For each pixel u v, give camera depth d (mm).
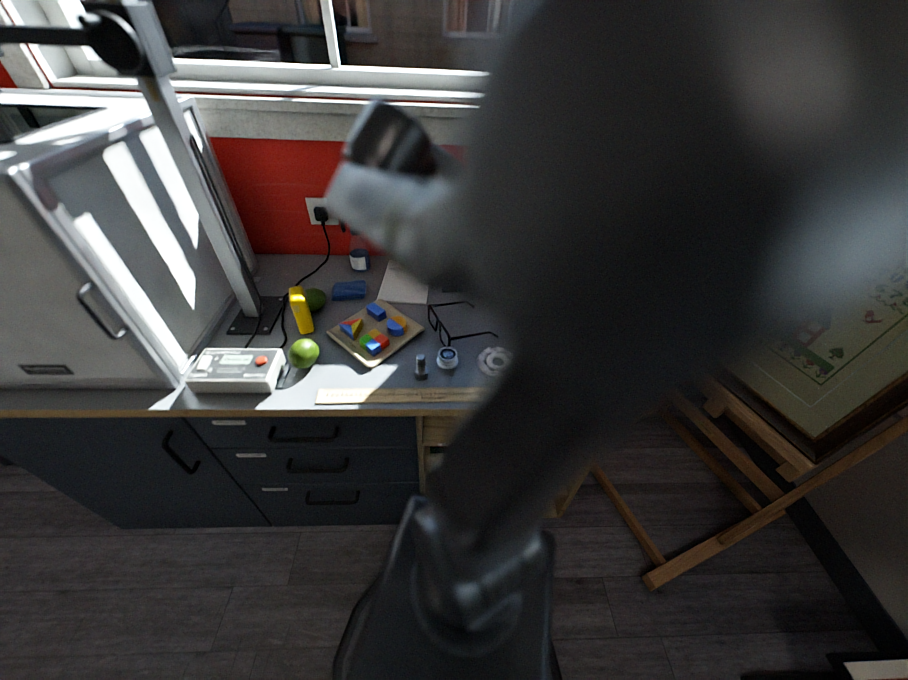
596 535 1337
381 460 936
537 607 524
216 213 760
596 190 67
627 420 125
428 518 393
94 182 598
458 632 426
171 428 810
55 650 1054
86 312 640
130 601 1143
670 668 1077
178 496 1043
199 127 853
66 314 641
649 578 1192
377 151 366
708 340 60
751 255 51
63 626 1093
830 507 1271
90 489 997
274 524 1207
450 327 961
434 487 311
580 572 1248
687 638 1129
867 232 51
